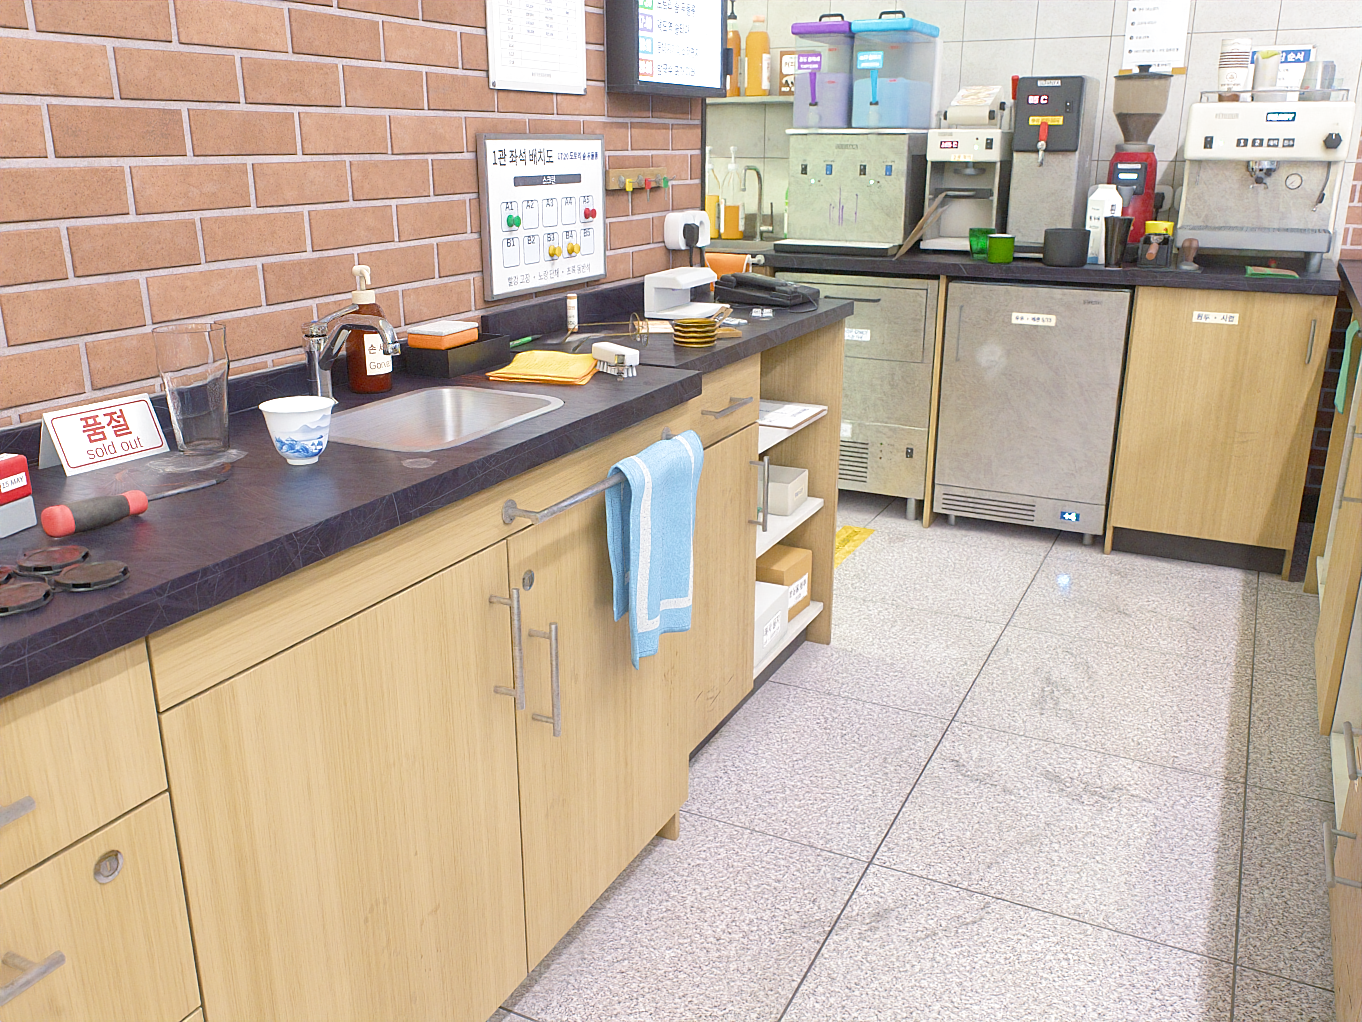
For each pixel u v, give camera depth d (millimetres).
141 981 1051
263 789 1156
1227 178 3496
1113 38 3859
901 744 2526
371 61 1769
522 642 1555
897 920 1956
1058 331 3561
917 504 4006
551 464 1559
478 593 1447
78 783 962
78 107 1348
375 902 1345
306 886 1234
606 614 1760
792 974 1829
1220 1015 1744
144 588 976
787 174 4490
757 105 4468
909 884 2050
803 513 2796
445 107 1932
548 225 2230
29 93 1293
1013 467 3740
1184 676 2849
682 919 1958
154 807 1037
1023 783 2374
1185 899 2011
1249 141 3325
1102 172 3986
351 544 1194
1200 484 3486
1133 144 3667
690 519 1784
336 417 1574
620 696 1841
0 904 913
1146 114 3612
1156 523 3575
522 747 1593
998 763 2450
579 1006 1761
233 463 1354
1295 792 2342
